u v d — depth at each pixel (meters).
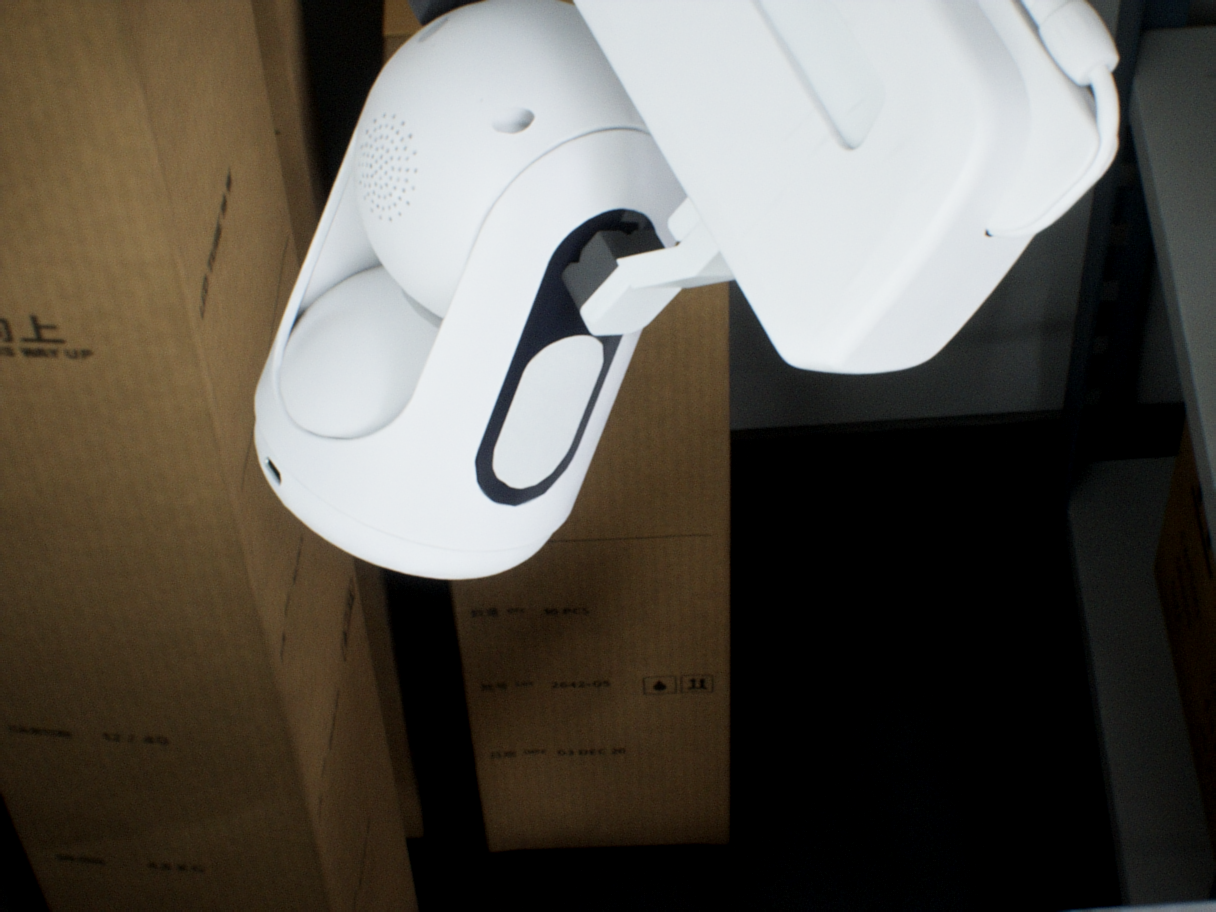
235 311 1.196
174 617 1.292
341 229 0.717
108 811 1.443
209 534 1.238
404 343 0.700
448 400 0.685
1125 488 1.845
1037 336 1.819
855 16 0.597
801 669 1.922
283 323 0.720
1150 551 1.819
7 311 1.124
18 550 1.259
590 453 0.721
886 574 1.959
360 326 0.705
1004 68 0.585
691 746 1.756
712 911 1.831
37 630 1.311
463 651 1.665
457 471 0.695
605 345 0.691
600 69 0.670
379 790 1.650
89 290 1.110
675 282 0.650
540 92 0.662
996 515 1.958
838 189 0.602
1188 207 1.479
